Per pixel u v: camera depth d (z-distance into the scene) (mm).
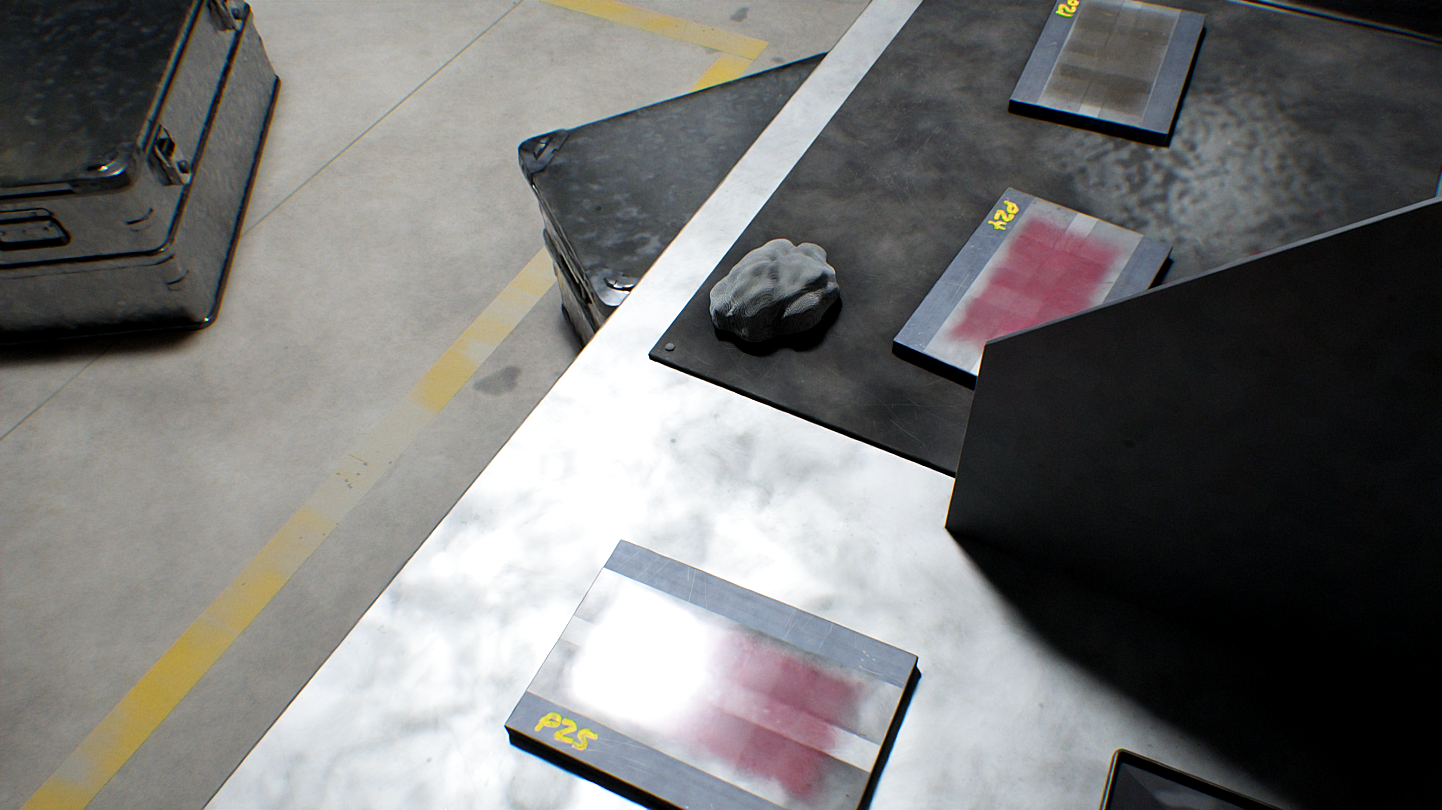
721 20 2493
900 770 473
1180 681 495
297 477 1708
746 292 610
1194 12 813
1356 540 419
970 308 628
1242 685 493
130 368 1868
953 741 481
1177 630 511
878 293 652
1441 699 462
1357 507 407
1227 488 433
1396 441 376
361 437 1755
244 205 2117
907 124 755
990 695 494
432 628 525
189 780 1405
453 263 2007
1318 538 428
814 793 458
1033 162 725
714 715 481
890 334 631
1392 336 347
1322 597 452
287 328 1916
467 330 1898
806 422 597
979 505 522
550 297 1943
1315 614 462
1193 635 509
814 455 583
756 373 615
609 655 502
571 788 473
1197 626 508
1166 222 683
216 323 1930
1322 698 487
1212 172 712
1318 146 725
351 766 483
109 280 1816
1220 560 466
